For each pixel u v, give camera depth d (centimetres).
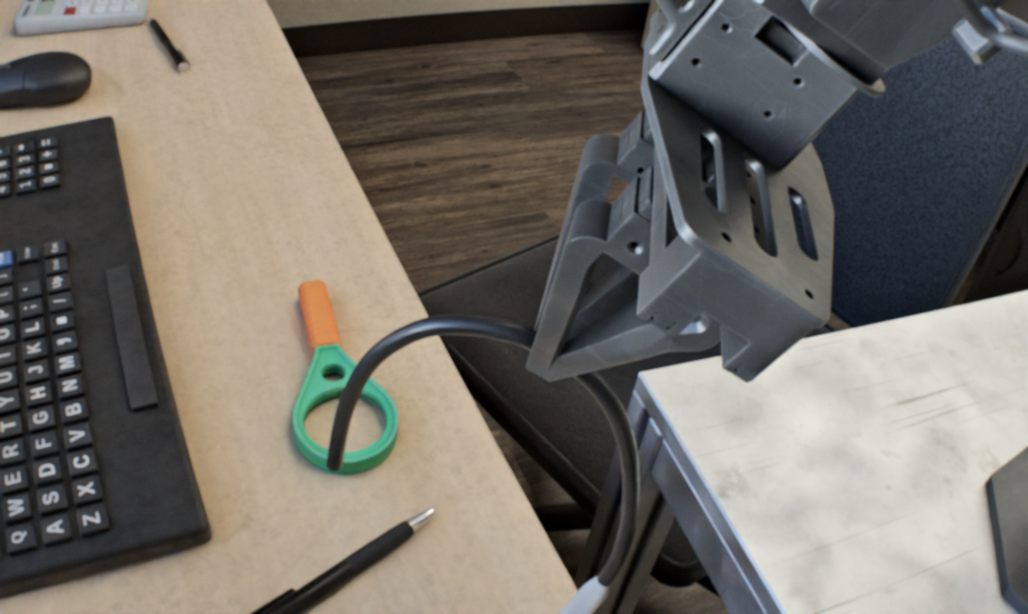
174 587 40.3
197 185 65.5
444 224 189.0
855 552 45.4
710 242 17.9
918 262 95.1
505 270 107.0
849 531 46.5
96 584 39.6
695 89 22.1
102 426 45.1
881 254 98.5
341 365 51.9
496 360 94.8
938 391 56.2
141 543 40.2
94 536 39.9
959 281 93.0
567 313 26.0
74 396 46.1
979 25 18.0
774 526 46.2
